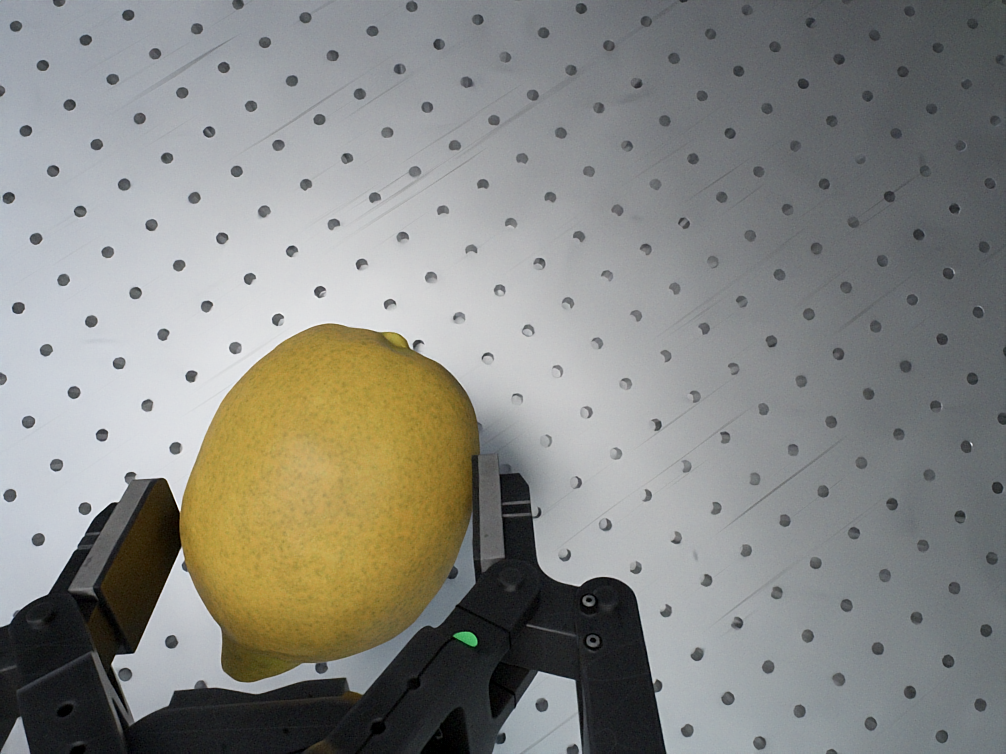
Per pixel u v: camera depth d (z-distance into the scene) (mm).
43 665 135
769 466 367
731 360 373
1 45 373
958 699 358
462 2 388
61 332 358
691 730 353
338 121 377
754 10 396
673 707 351
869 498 368
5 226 362
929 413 374
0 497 347
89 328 359
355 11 384
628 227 378
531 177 379
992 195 390
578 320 371
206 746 121
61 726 119
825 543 364
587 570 357
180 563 348
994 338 381
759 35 394
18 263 360
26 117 369
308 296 366
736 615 358
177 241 366
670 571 359
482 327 368
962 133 393
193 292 363
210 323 362
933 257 384
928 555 366
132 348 358
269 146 374
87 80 373
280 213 370
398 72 390
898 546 366
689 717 351
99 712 121
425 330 367
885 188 387
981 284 384
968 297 383
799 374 373
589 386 367
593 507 360
